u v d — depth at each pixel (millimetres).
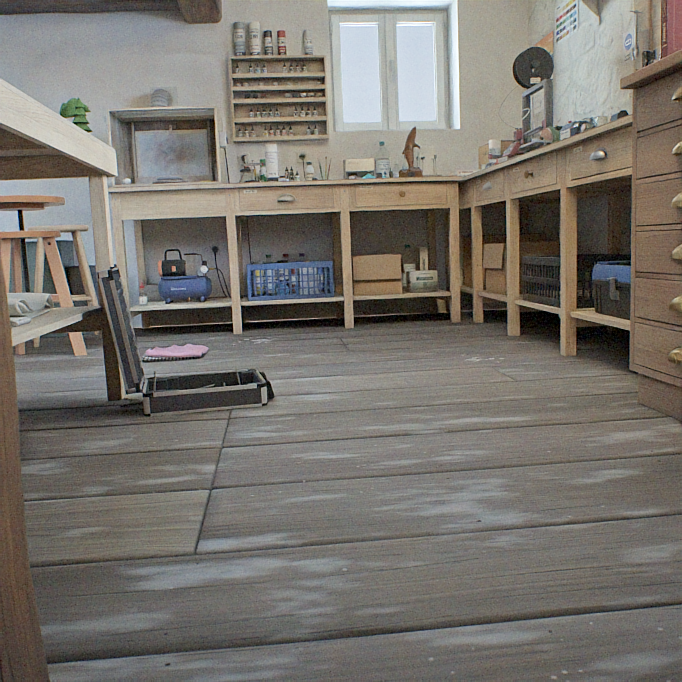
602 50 3359
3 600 565
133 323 4284
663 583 892
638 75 1661
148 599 907
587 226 3637
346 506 1208
